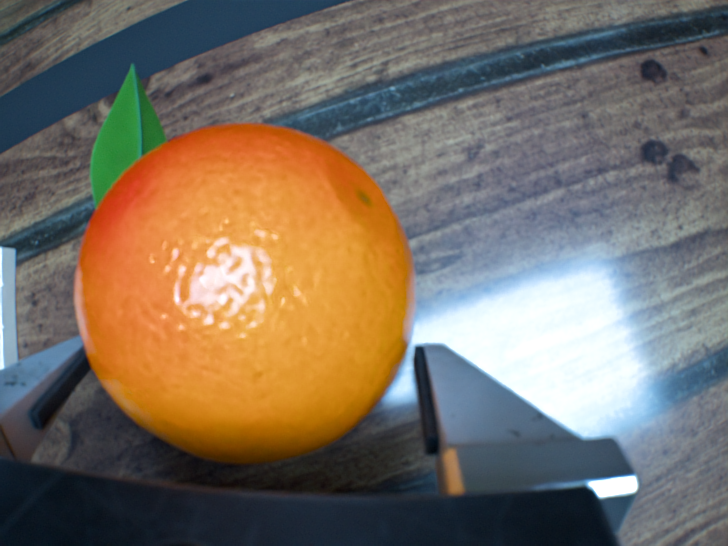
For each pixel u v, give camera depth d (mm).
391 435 134
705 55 150
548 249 141
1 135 171
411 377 137
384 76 158
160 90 165
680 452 124
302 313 75
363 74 158
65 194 161
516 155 148
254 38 166
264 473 135
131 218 75
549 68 153
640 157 144
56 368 91
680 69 149
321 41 163
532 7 159
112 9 179
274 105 159
